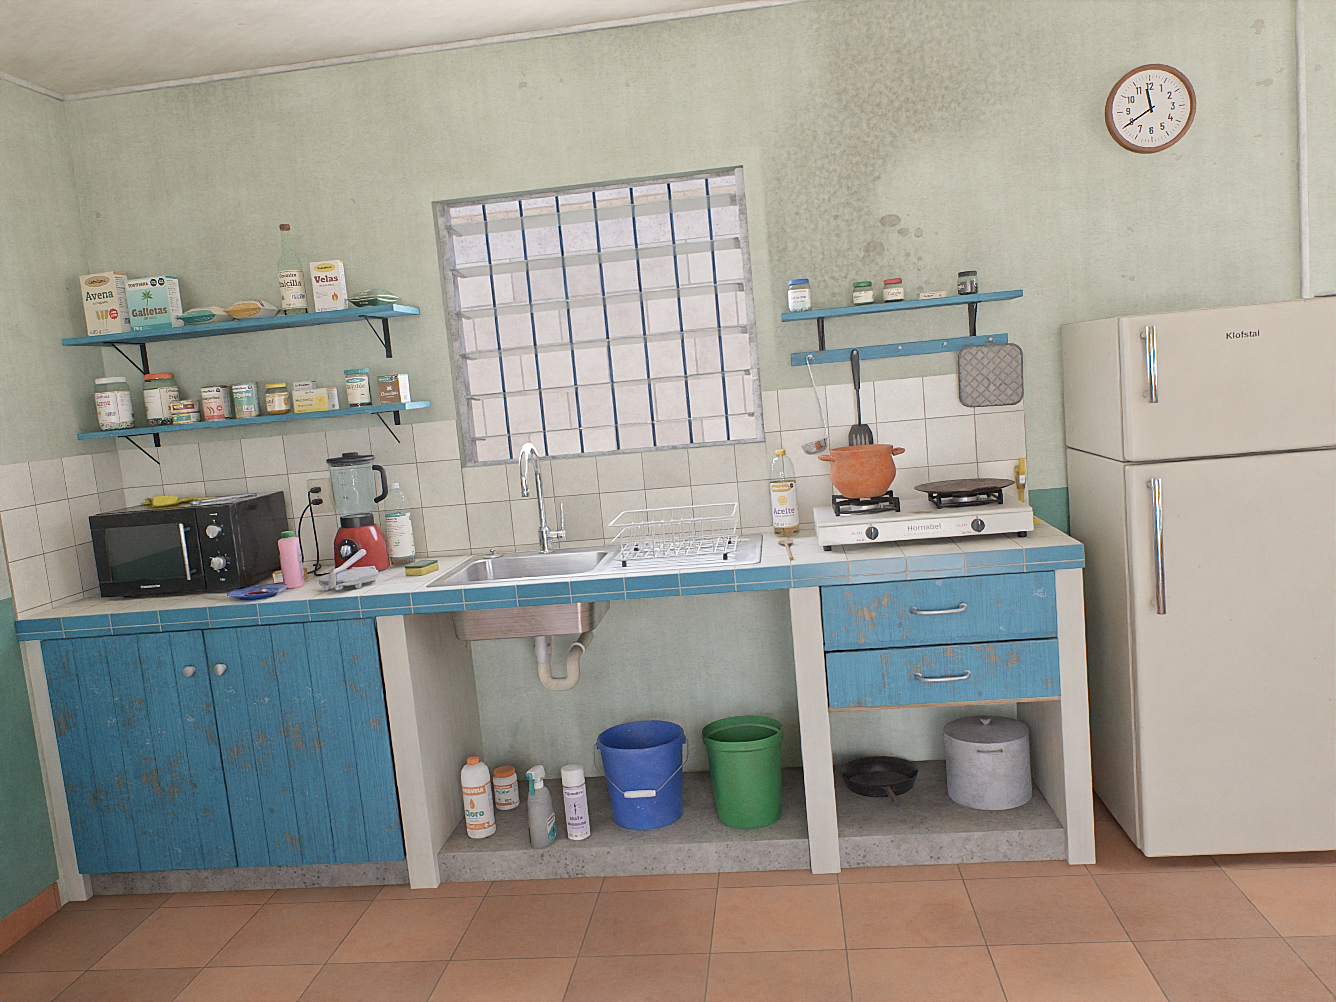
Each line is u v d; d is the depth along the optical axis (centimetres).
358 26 311.1
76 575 337.2
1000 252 324.2
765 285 333.2
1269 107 310.7
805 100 324.7
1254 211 314.9
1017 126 319.0
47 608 323.0
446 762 325.6
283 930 292.5
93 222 354.6
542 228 477.4
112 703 310.6
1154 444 265.3
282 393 336.3
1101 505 293.5
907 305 313.8
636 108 330.5
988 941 254.4
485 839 317.9
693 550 321.7
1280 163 312.4
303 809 308.3
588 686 356.7
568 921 282.7
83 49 308.7
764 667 349.2
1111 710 299.5
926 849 294.6
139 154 349.8
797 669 288.9
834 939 261.7
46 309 334.3
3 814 299.9
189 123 346.6
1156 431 264.8
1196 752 274.1
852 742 349.3
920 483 335.1
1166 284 320.2
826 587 283.1
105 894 324.8
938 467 333.9
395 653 301.1
